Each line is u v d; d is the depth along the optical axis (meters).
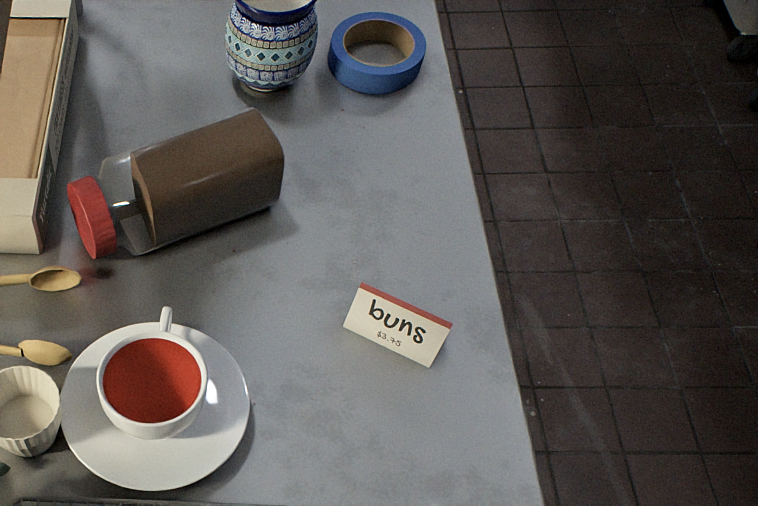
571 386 1.682
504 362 0.675
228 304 0.715
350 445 0.646
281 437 0.652
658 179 1.928
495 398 0.660
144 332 0.633
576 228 1.870
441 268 0.723
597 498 1.566
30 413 0.650
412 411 0.658
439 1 2.260
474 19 2.219
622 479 1.582
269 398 0.670
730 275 1.792
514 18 2.213
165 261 0.740
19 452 0.633
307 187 0.774
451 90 0.826
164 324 0.644
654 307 1.764
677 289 1.781
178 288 0.726
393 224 0.749
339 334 0.695
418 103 0.819
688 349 1.710
